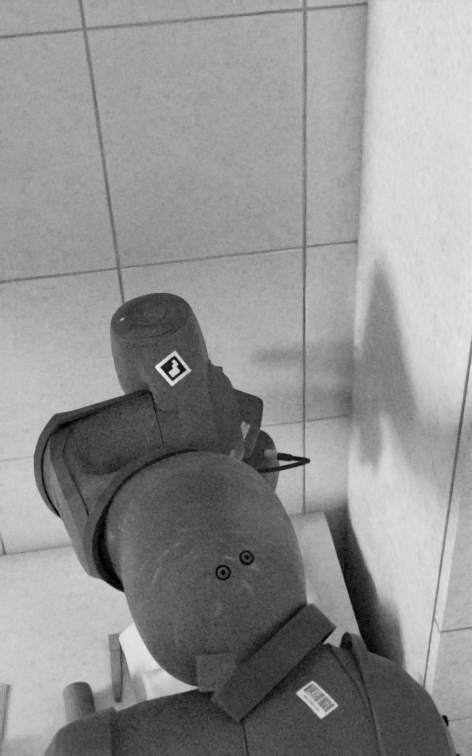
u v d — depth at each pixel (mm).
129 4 836
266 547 505
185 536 508
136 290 1023
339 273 1048
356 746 458
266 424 1173
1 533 1222
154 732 466
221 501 536
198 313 1053
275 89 905
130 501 602
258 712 469
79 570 1218
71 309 1025
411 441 906
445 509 822
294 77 901
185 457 621
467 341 709
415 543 940
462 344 721
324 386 1148
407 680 492
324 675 486
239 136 930
